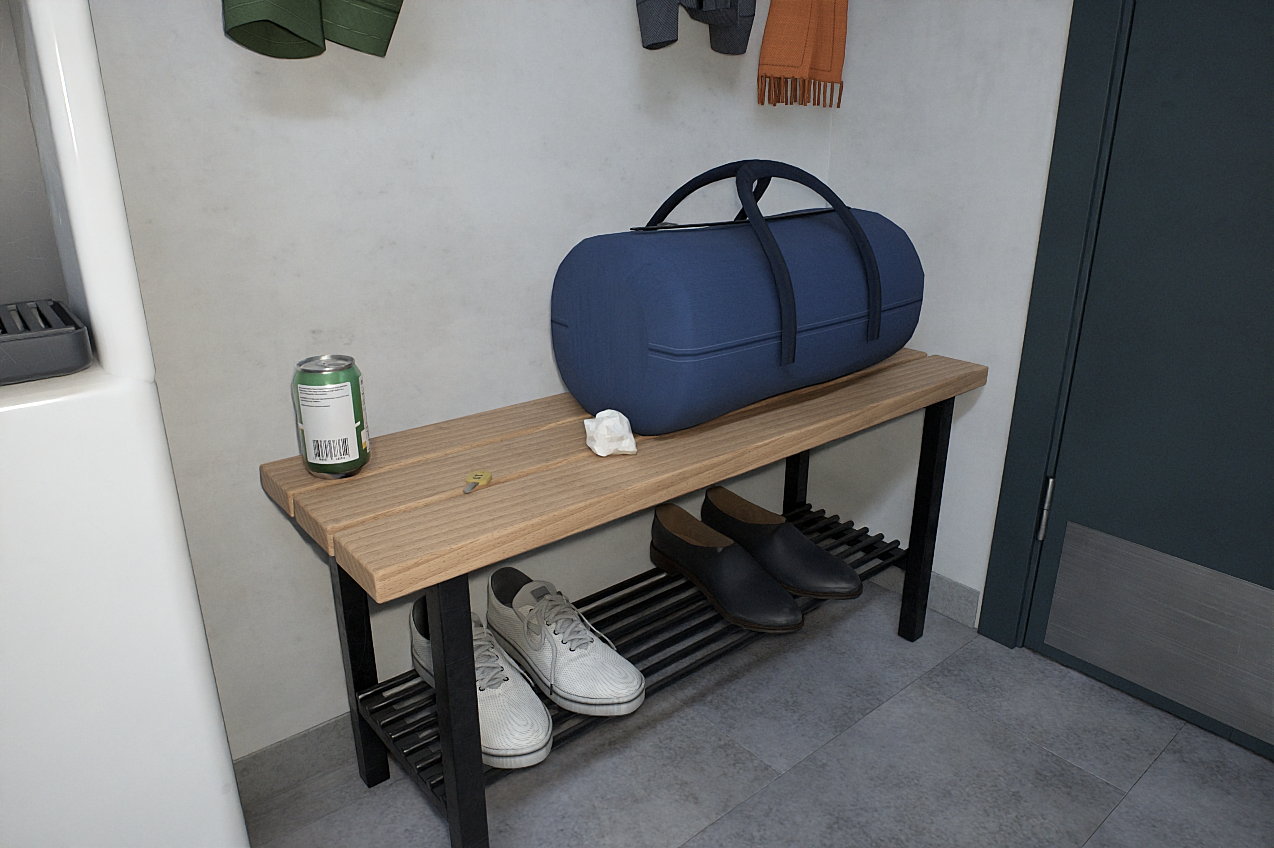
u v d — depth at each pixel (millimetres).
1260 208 966
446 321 1032
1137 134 1049
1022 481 1257
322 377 801
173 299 830
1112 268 1107
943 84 1231
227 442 900
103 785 554
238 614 956
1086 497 1199
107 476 509
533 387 1142
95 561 517
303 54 813
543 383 1151
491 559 735
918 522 1288
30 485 484
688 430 976
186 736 583
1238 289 1001
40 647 508
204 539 910
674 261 861
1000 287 1232
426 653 985
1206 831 979
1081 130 1088
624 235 912
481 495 804
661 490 852
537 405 1061
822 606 1453
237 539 934
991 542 1332
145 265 807
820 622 1406
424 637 982
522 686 928
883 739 1136
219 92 809
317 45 813
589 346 958
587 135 1094
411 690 998
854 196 1391
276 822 996
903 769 1082
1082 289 1142
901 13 1257
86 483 503
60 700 523
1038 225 1170
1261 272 979
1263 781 1053
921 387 1136
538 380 1145
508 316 1088
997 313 1244
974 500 1340
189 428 871
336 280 932
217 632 946
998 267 1228
